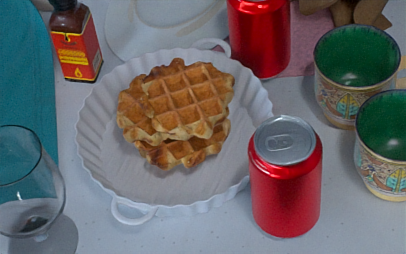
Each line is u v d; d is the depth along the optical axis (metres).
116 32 1.010
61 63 0.954
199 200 0.819
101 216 0.865
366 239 0.823
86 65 0.947
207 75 0.858
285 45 0.919
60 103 0.962
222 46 0.940
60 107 0.958
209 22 1.003
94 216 0.866
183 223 0.852
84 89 0.971
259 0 0.858
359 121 0.814
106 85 0.927
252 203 0.817
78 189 0.888
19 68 0.997
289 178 0.742
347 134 0.902
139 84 0.889
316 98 0.891
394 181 0.801
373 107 0.830
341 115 0.871
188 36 0.991
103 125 0.926
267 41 0.896
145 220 0.814
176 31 0.990
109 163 0.900
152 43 0.988
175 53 0.943
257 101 0.908
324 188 0.863
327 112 0.882
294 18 1.009
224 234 0.840
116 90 0.937
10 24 1.043
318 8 0.965
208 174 0.882
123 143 0.915
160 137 0.851
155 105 0.848
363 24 0.880
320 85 0.864
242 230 0.841
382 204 0.846
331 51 0.898
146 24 0.995
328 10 1.012
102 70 0.987
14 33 1.033
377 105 0.832
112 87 0.934
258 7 0.863
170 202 0.866
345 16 0.985
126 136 0.853
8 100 0.968
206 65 0.867
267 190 0.765
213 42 0.946
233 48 0.929
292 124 0.766
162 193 0.873
